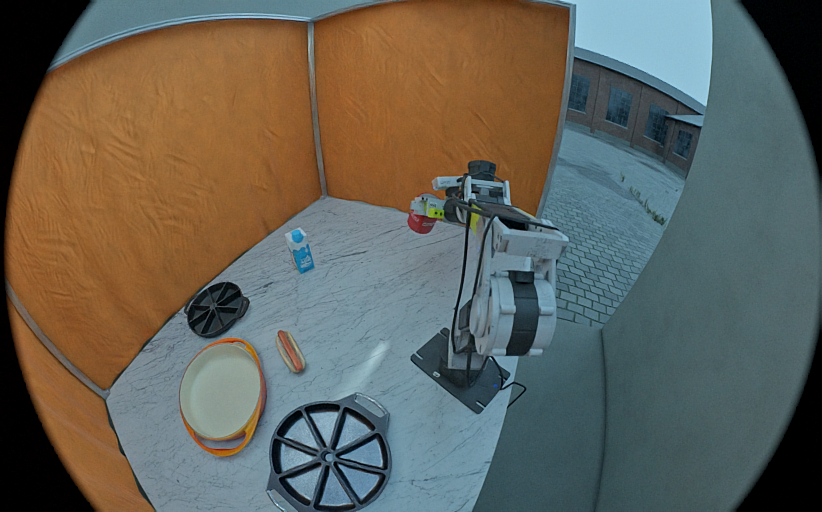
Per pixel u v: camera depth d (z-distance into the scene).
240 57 0.525
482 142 0.795
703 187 0.608
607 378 1.188
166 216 0.501
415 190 1.030
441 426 0.424
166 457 0.226
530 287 0.216
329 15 0.633
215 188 0.659
